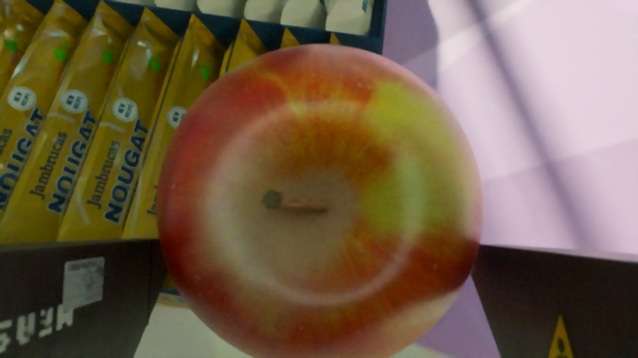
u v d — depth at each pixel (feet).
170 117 0.658
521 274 0.302
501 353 0.334
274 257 0.304
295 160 0.317
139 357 0.647
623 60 0.897
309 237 0.326
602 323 0.214
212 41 0.783
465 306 0.695
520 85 0.862
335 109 0.301
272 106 0.306
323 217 0.345
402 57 0.875
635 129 0.835
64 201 0.639
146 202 0.607
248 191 0.307
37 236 0.624
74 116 0.666
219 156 0.306
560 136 0.822
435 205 0.301
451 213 0.306
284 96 0.306
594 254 0.243
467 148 0.339
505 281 0.329
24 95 0.672
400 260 0.299
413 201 0.301
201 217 0.303
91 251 0.270
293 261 0.307
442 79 0.859
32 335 0.216
